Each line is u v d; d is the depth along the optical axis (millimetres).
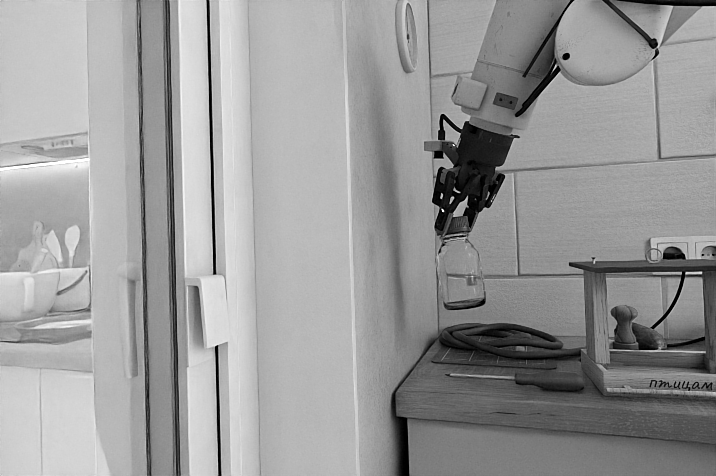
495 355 915
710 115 1016
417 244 973
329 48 579
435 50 1202
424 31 1155
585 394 678
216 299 517
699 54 1023
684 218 1030
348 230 569
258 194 608
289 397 592
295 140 592
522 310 1132
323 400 577
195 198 527
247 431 578
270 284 601
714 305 698
